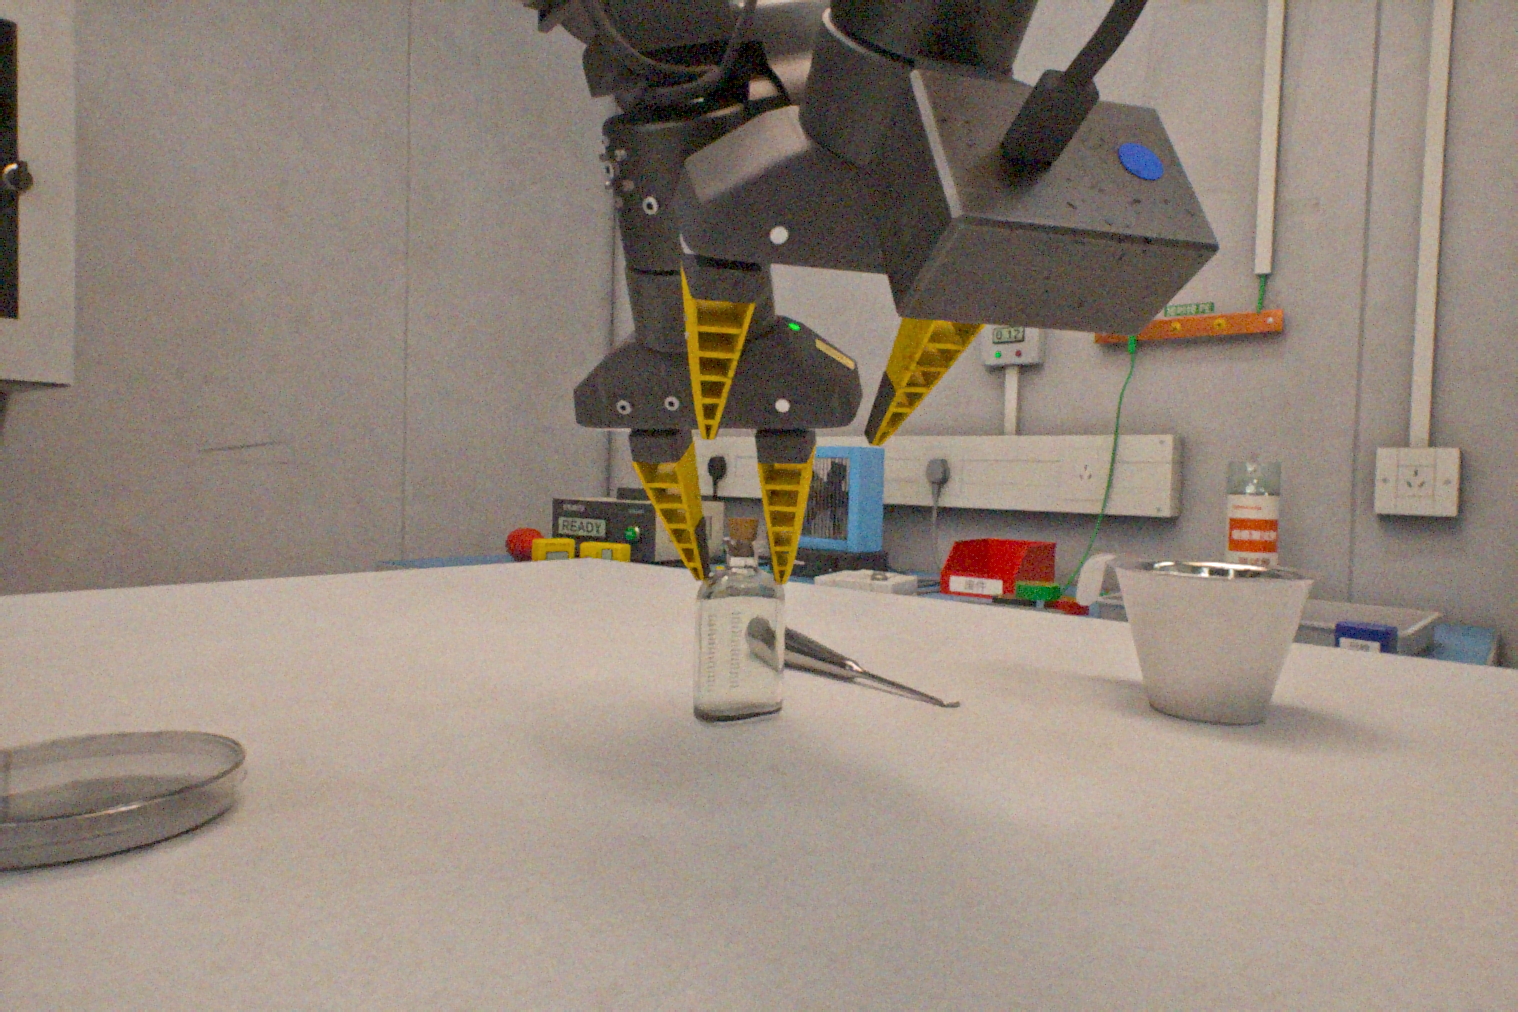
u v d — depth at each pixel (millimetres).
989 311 219
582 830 302
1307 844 309
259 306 1621
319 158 1691
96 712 429
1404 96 1276
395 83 1796
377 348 1785
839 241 302
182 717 423
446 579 956
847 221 297
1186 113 1444
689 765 371
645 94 330
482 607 773
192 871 266
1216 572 521
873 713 460
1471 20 1234
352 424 1753
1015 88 219
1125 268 212
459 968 218
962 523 1673
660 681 518
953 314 218
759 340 374
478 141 1938
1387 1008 214
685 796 336
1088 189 208
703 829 305
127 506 1481
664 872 272
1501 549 1213
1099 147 217
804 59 362
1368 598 1300
